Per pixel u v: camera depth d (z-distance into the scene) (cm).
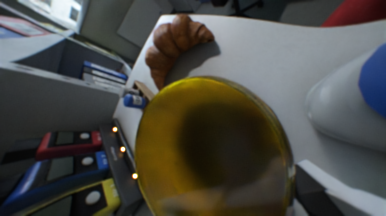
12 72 16.3
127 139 23.9
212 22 15.5
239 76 12.1
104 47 126.9
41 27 50.7
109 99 31.2
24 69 17.3
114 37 129.3
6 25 32.5
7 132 19.5
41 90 18.9
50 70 42.1
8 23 34.3
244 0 99.7
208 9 126.3
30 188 10.9
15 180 11.3
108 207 12.8
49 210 10.2
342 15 34.6
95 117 30.5
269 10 84.3
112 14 113.0
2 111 17.9
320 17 64.2
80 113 26.6
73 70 67.7
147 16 135.7
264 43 11.0
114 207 13.5
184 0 122.3
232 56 13.0
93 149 20.2
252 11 93.4
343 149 6.6
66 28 93.9
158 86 17.3
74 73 69.1
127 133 24.3
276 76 10.0
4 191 10.7
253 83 11.2
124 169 18.2
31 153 14.1
